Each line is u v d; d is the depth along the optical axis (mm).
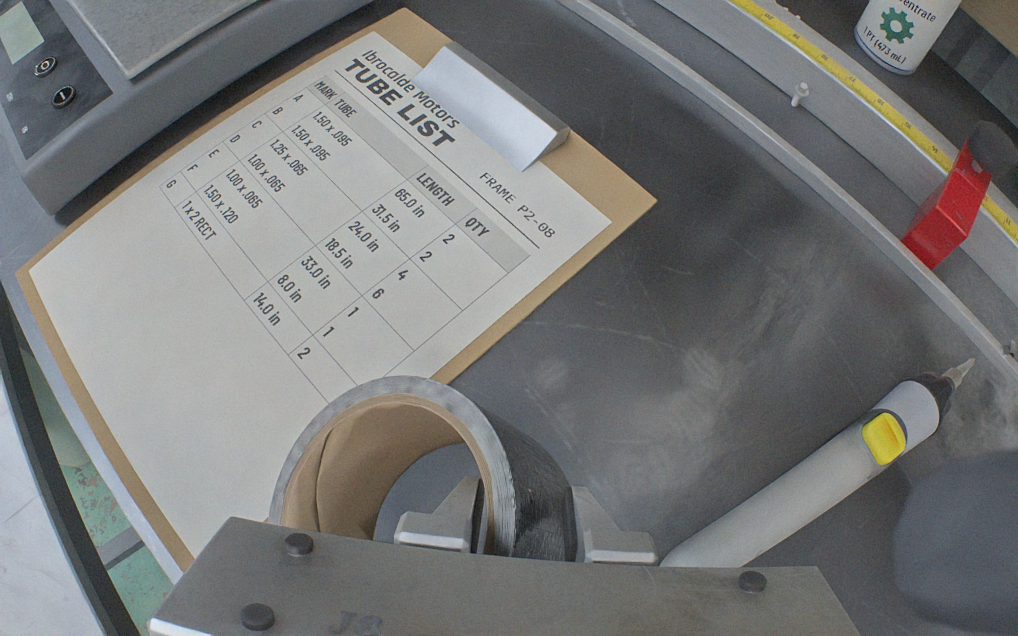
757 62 436
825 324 353
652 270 355
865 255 379
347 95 385
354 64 397
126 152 339
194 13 329
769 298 356
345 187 354
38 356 292
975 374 351
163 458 277
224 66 357
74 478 1075
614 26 430
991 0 440
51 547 260
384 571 118
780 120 423
